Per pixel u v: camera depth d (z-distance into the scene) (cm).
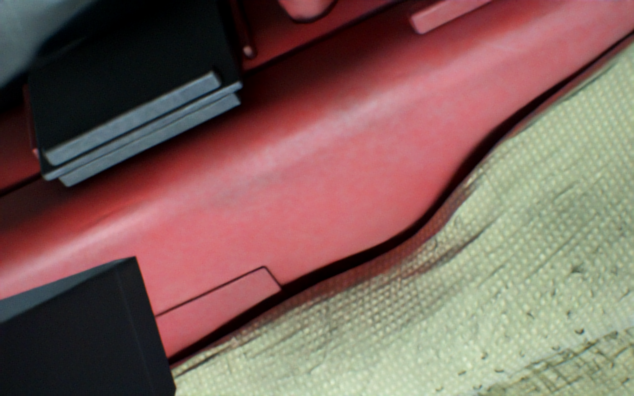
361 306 42.5
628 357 47.4
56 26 43.0
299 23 41.2
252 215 41.2
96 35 43.5
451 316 41.4
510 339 41.4
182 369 44.2
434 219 42.0
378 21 40.0
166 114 39.8
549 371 47.8
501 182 40.7
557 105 39.8
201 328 43.9
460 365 41.9
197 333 44.0
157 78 40.7
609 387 47.6
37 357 8.7
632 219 41.0
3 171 42.5
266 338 43.3
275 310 43.2
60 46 43.5
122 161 40.8
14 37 43.0
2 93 44.3
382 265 42.7
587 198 40.9
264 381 43.6
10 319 8.5
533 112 40.3
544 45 39.1
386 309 42.1
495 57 39.0
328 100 39.3
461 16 39.0
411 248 42.5
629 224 41.0
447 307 41.4
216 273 42.6
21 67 43.8
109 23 43.3
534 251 40.9
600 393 47.7
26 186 41.8
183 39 41.2
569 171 40.7
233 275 42.8
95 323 9.6
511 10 38.6
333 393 43.0
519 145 40.3
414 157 41.0
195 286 42.8
